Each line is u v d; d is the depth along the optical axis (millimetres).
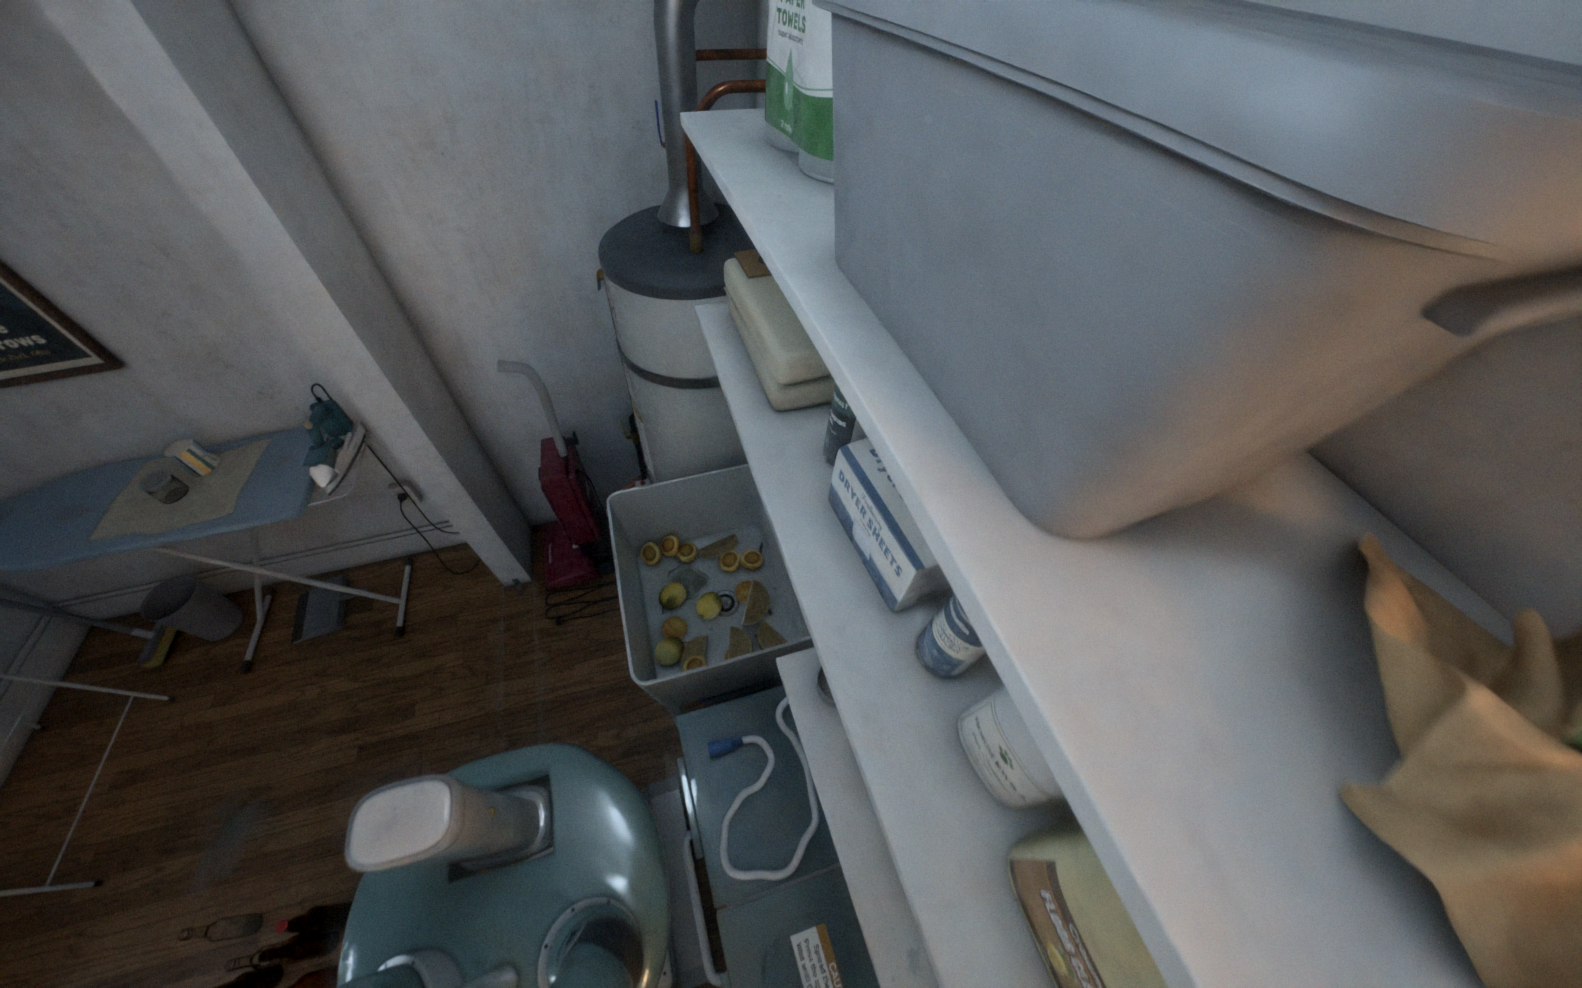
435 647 1904
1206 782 181
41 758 1530
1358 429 281
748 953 833
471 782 848
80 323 1116
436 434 1457
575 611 2038
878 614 600
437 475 1511
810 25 462
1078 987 342
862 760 494
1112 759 187
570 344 1651
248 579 1960
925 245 279
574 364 1716
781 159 603
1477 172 77
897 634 584
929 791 476
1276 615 229
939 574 551
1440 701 162
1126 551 252
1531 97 70
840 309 385
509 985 647
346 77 965
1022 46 155
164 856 1393
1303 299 120
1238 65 101
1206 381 151
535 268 1419
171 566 1795
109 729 1610
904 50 239
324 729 1677
